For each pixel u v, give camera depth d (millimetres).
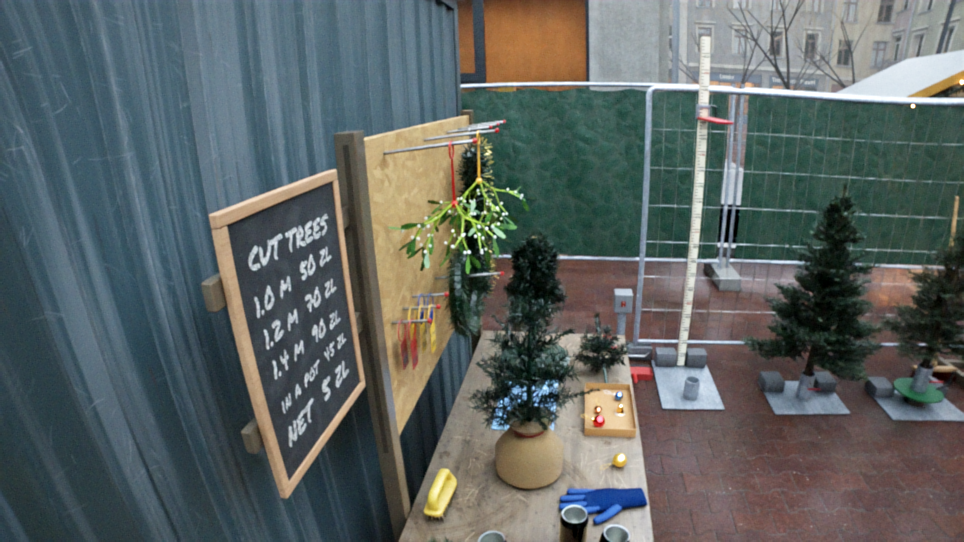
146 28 654
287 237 732
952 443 2517
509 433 1366
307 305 799
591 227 5140
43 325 506
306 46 1090
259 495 987
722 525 2166
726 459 2602
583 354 1881
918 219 4605
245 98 913
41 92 516
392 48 1632
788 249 4949
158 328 715
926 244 4674
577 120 4781
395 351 1204
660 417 3014
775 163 4677
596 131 4786
